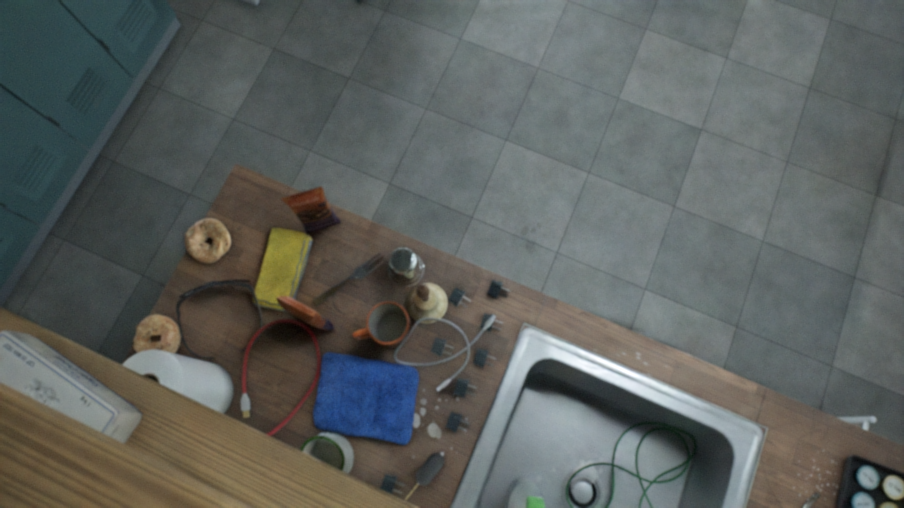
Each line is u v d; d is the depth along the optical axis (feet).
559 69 8.032
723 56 8.057
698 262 7.302
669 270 7.279
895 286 7.196
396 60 8.095
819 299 7.164
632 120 7.819
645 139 7.745
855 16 8.200
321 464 2.263
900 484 3.767
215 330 4.181
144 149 7.785
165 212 7.550
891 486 3.765
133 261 7.384
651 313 7.142
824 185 7.550
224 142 7.799
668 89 7.934
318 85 8.007
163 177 7.678
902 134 7.725
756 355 6.997
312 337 4.141
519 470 4.438
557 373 4.452
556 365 4.238
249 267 4.299
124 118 7.908
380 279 4.265
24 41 6.127
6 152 6.423
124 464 1.274
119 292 7.282
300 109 7.915
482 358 4.062
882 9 8.225
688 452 4.444
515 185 7.596
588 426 4.516
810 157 7.653
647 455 4.456
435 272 4.274
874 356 6.979
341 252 4.321
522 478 4.297
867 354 6.986
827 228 7.399
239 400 4.052
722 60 8.041
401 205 7.541
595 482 4.406
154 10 7.610
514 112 7.869
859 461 3.886
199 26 8.272
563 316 4.180
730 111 7.838
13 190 6.689
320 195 3.829
